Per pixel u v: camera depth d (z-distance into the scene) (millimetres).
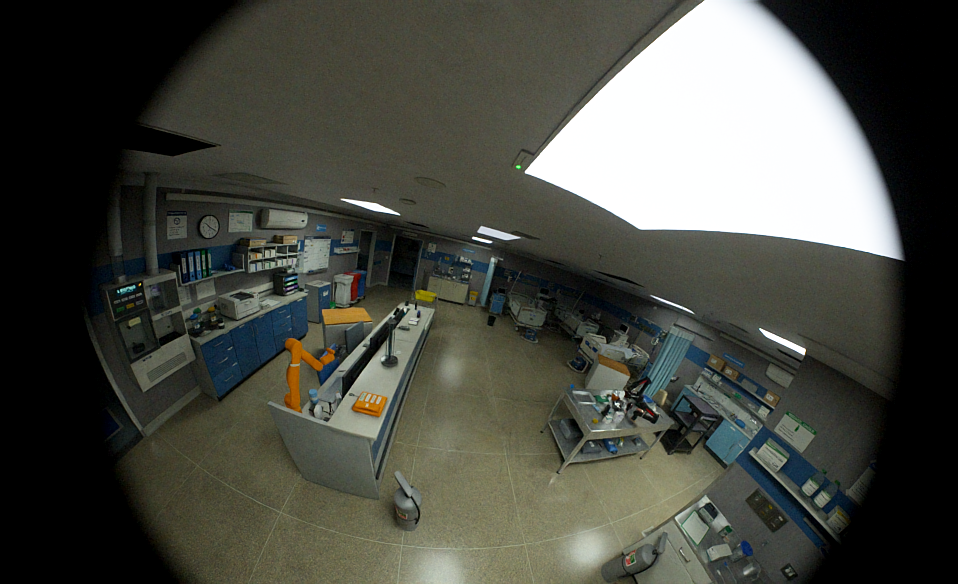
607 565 1030
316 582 526
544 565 1108
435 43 162
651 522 1484
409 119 411
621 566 899
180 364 775
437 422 2540
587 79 189
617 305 7497
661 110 179
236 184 1151
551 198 860
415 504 1027
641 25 70
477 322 6674
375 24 109
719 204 309
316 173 1002
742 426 2201
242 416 1313
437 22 121
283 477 1097
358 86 255
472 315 7205
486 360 4524
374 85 259
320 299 3559
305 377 2324
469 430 2568
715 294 1191
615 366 4073
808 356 560
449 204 1663
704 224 436
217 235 1202
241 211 1447
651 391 3683
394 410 1858
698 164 243
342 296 4548
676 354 3416
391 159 742
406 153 664
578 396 2458
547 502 1767
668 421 2246
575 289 8957
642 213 607
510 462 2223
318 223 3247
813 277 219
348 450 1072
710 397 3280
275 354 2347
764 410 1986
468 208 1667
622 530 1431
